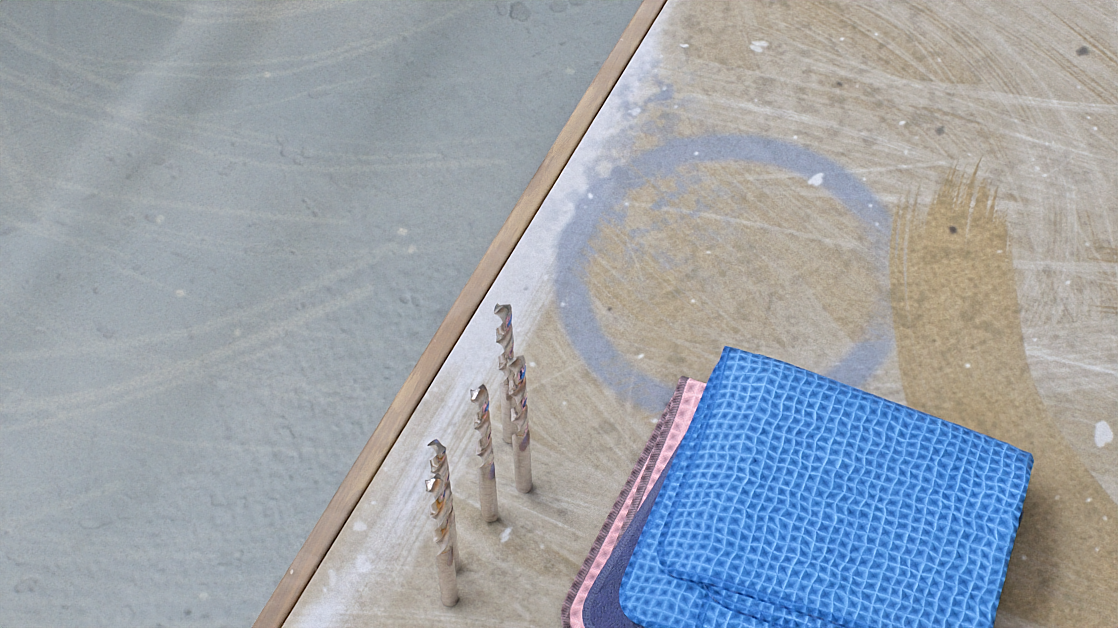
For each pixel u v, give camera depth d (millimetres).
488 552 1040
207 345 2203
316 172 2334
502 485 1061
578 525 1047
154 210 2307
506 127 2366
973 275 1131
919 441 1031
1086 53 1220
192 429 2144
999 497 1009
